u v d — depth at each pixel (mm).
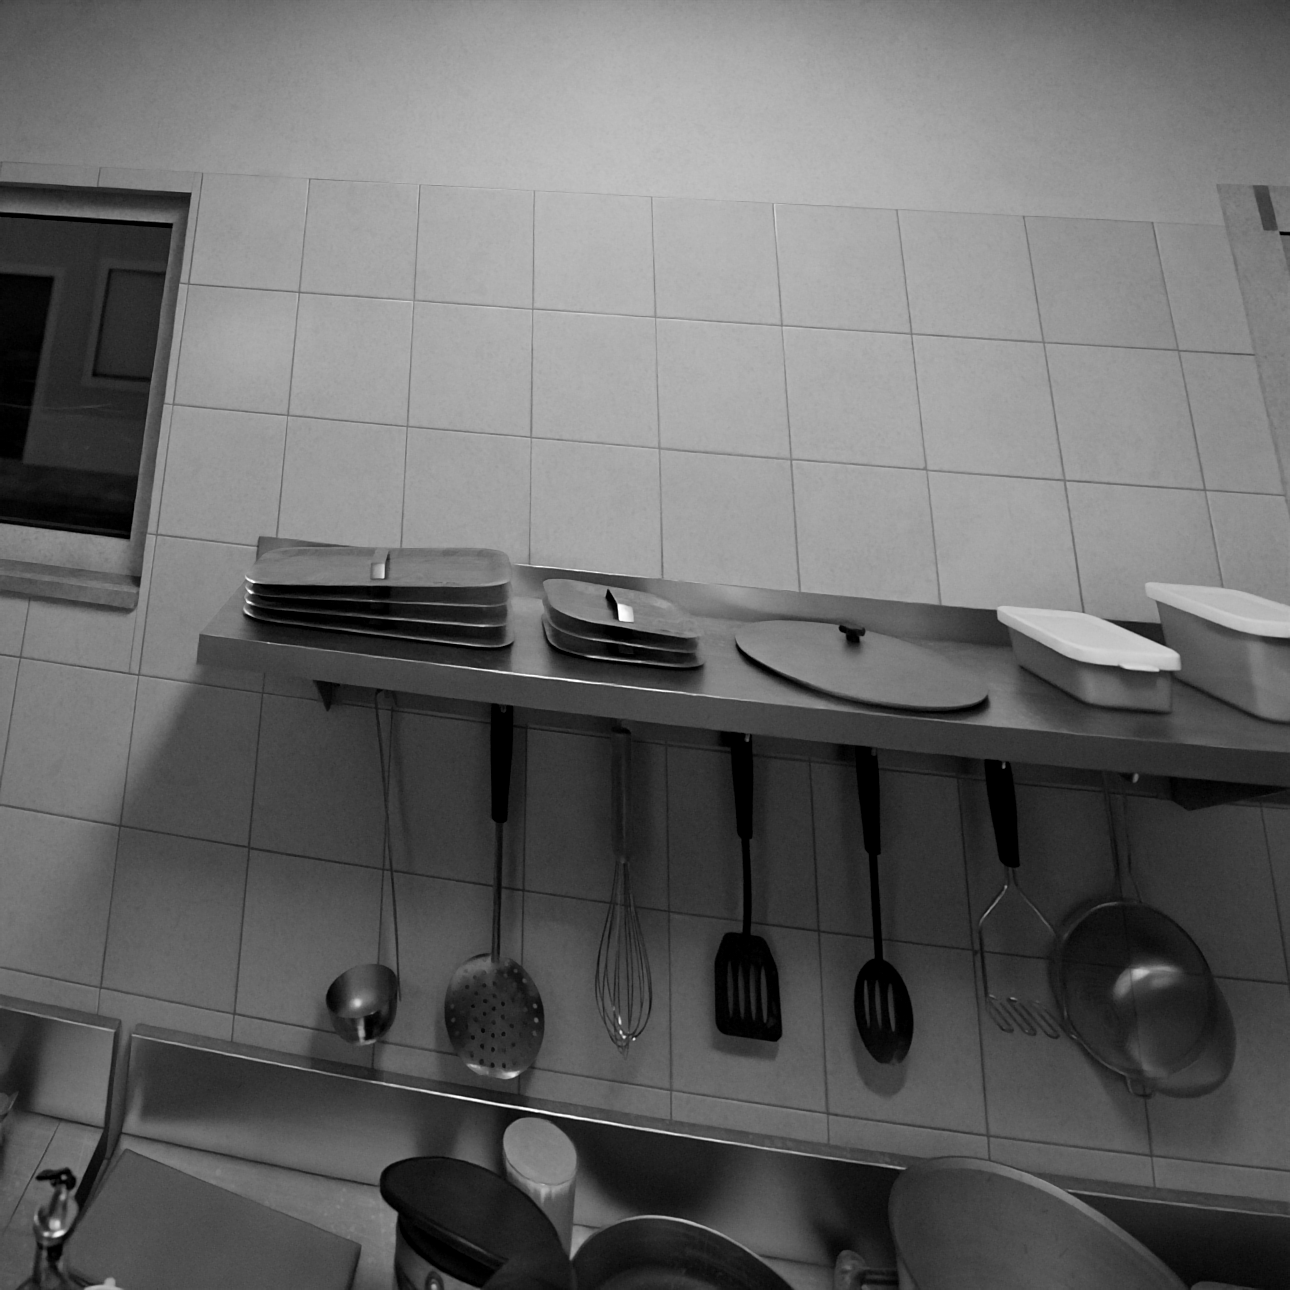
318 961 1014
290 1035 993
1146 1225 834
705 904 989
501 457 1172
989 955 941
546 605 1005
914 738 798
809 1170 883
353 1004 982
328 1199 902
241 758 1093
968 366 1139
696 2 1348
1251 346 1105
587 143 1296
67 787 1104
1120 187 1187
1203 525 1049
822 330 1175
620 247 1243
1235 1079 879
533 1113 926
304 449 1205
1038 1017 918
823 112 1270
